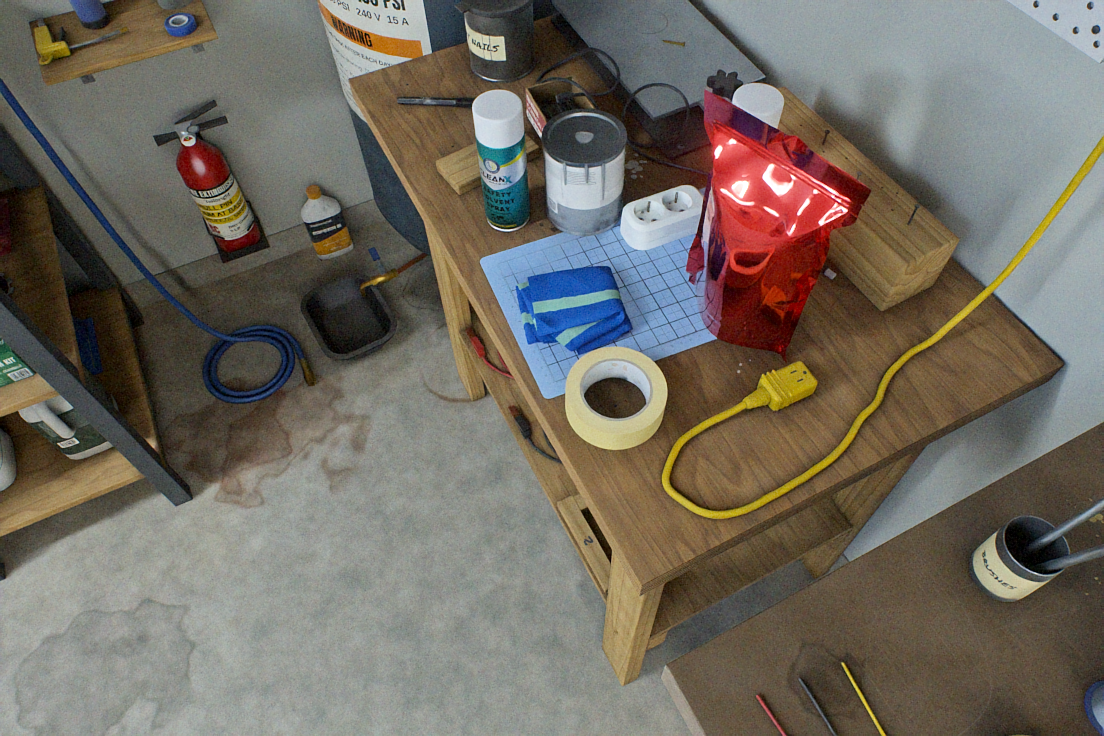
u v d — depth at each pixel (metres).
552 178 1.018
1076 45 0.776
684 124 1.164
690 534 0.838
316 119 1.990
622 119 1.180
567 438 0.904
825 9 1.094
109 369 1.861
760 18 1.227
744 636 0.732
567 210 1.043
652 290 1.021
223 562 1.761
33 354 1.334
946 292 1.018
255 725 1.574
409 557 1.763
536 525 1.801
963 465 1.208
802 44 1.164
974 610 0.743
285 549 1.776
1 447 1.684
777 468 0.880
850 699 0.701
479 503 1.833
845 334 0.982
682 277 1.033
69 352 1.471
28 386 1.430
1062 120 0.845
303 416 1.969
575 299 0.988
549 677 1.617
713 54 1.235
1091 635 0.730
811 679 0.711
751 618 0.741
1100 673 0.712
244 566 1.756
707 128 0.835
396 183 1.745
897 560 0.771
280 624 1.684
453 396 1.997
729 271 0.872
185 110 1.817
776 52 1.224
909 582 0.759
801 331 0.985
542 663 1.633
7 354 1.382
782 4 1.169
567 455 0.892
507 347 0.977
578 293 0.993
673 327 0.988
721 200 0.830
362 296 2.052
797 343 0.975
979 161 0.962
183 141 1.770
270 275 2.228
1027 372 0.948
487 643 1.656
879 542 1.517
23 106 1.652
